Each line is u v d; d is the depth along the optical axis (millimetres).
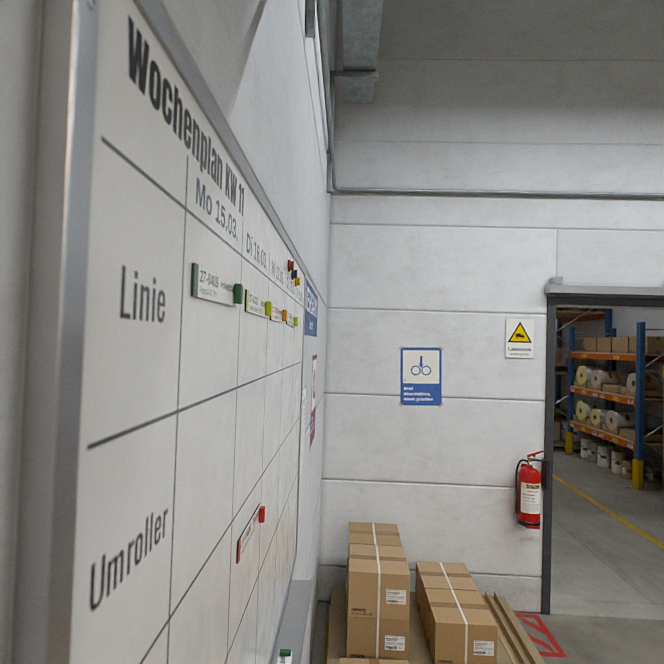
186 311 382
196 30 425
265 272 739
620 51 3230
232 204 520
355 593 2402
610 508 5302
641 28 3228
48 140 213
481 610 2496
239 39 583
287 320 1006
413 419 3218
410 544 3196
